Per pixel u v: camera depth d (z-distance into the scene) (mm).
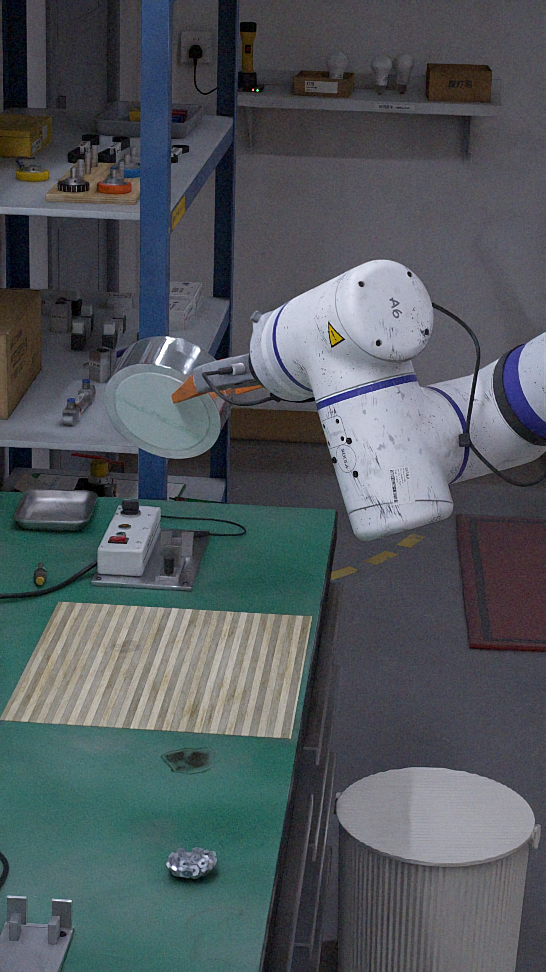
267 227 5781
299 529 2874
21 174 3119
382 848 2983
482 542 5185
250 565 2732
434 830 3042
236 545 2805
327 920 3415
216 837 2010
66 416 3101
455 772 3225
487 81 5409
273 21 5592
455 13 5543
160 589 2640
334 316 1840
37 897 1890
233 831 2023
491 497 5550
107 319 3765
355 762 3984
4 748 2185
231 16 3786
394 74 5611
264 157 5717
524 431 1905
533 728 4155
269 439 5978
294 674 2391
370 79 5618
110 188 2969
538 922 3428
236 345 5903
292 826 2193
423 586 4899
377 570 4993
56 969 1763
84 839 1998
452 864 2950
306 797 2258
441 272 5781
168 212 2920
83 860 1959
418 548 5150
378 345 1828
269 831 2025
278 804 2080
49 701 2300
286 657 2438
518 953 3333
